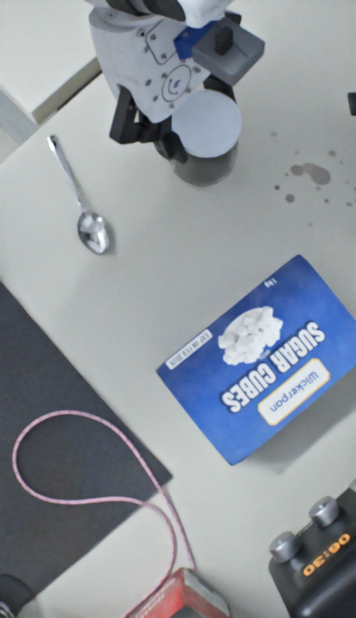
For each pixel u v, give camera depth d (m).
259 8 0.595
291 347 0.499
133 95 0.409
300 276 0.506
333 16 0.596
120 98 0.419
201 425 0.491
